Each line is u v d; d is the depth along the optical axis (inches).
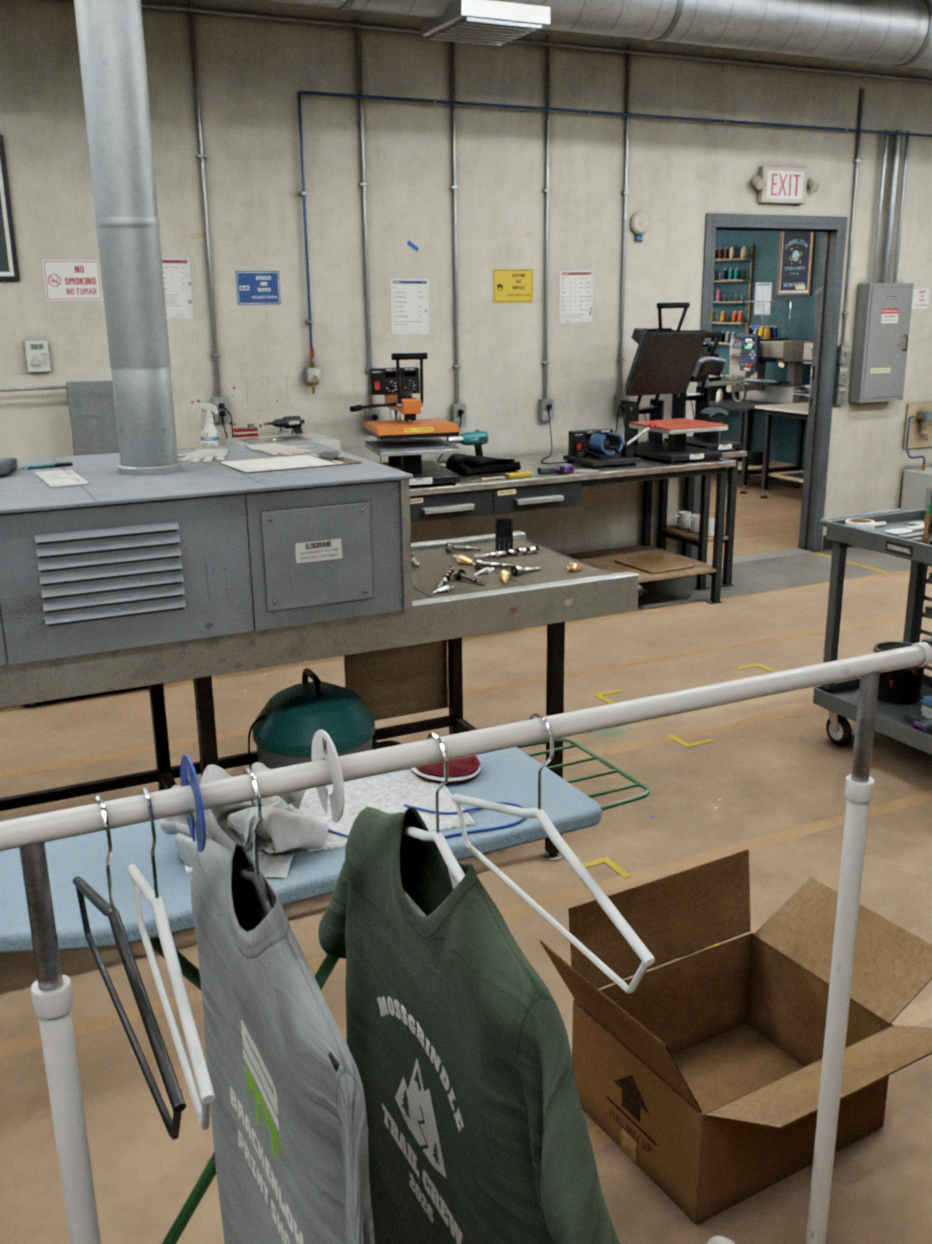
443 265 231.23
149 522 102.69
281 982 38.94
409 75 218.47
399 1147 51.75
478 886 42.54
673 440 240.63
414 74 218.84
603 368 254.02
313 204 216.57
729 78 249.64
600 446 229.17
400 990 48.83
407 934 46.94
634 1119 87.33
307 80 210.37
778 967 99.66
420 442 214.31
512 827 68.07
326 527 110.16
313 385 223.82
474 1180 43.49
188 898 60.43
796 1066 98.75
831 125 264.76
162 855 65.15
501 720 180.76
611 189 243.71
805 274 384.81
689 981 99.31
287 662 113.96
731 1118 76.93
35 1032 104.86
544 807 70.68
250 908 47.62
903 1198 84.39
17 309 198.51
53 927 39.00
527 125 231.64
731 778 158.06
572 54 232.07
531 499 218.19
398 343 231.17
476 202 230.96
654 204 249.27
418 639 119.94
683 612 240.85
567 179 238.58
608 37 234.62
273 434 224.42
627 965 95.22
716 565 245.13
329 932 57.11
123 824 39.04
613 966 94.45
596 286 248.02
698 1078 97.39
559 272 243.21
